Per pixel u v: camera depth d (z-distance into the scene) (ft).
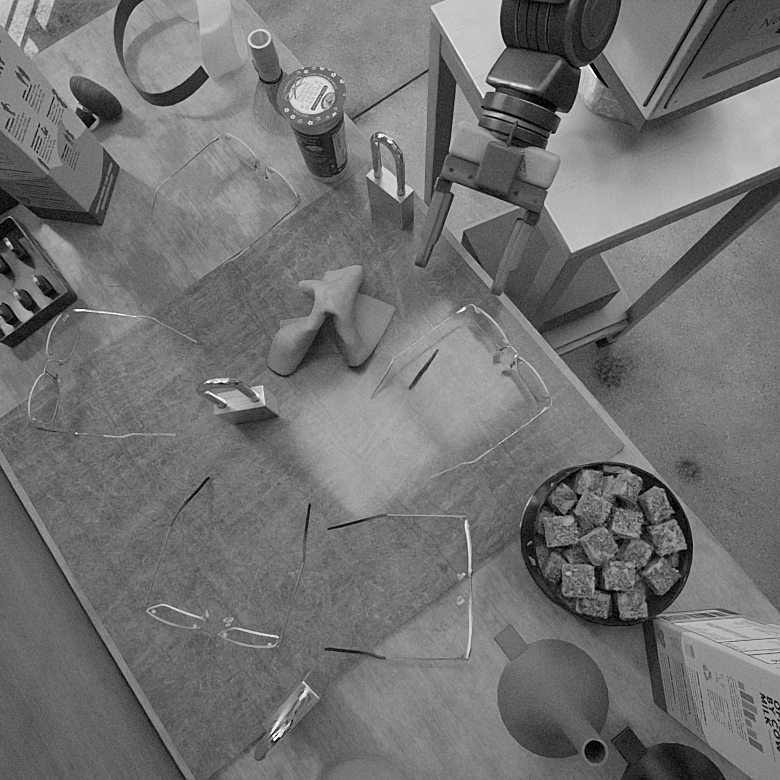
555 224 2.119
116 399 1.888
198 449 1.842
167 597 1.741
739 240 5.139
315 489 1.802
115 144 2.125
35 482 1.833
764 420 4.765
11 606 1.500
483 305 1.924
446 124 2.992
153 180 2.085
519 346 1.888
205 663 1.695
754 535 4.559
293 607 1.724
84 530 1.794
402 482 1.800
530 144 1.463
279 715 1.493
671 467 4.701
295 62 2.184
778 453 4.700
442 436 1.829
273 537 1.773
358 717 1.661
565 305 3.933
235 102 2.151
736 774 1.598
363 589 1.730
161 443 1.850
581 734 1.310
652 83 1.789
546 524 1.600
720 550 1.736
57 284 1.991
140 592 1.746
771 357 4.886
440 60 2.532
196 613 1.728
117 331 1.955
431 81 2.733
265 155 2.094
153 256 2.015
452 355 1.888
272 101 2.043
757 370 4.864
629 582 1.550
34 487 1.829
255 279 1.970
